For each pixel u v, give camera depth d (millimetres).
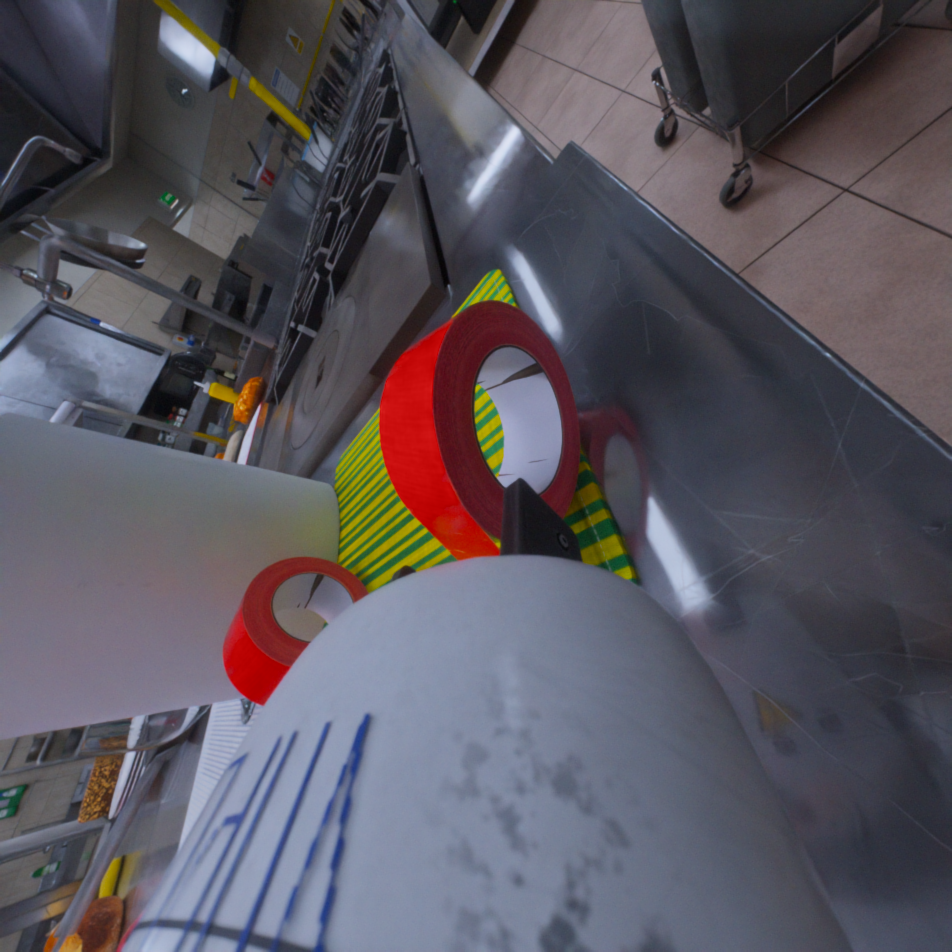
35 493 187
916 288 664
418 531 211
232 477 276
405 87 829
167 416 3264
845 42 716
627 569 111
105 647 194
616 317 147
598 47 1753
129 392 2853
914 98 747
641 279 143
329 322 622
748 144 875
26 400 2374
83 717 206
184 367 3292
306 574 216
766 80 765
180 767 556
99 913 554
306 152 2203
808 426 90
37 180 1972
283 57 4215
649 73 1409
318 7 3972
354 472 322
